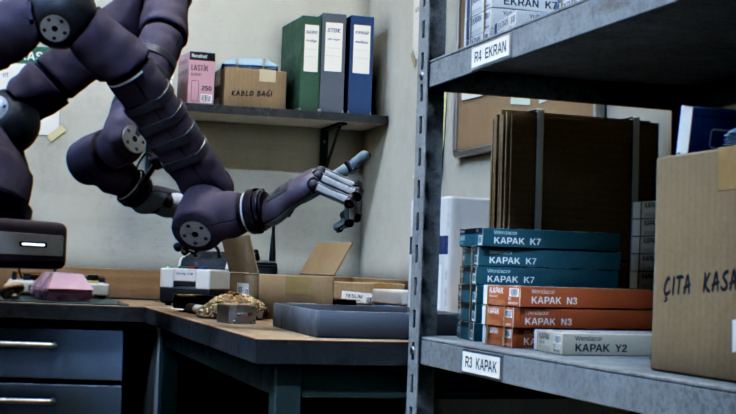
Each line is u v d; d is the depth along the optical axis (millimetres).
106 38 1873
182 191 2024
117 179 2165
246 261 2370
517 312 1457
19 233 2159
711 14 1287
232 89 3140
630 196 1840
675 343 1119
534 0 1605
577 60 1609
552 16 1330
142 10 2282
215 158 2007
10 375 2619
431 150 1712
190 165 1991
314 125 3292
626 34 1420
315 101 3167
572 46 1512
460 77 1721
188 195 1982
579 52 1551
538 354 1356
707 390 1016
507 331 1472
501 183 1797
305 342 1686
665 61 1584
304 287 2339
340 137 3374
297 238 3334
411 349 1675
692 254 1100
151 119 1951
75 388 2653
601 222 1825
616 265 1611
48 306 2625
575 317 1477
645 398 1111
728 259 1045
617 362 1257
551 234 1602
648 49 1507
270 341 1674
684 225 1115
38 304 2620
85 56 1877
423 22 1704
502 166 1798
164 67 2200
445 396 1760
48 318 2624
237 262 2436
